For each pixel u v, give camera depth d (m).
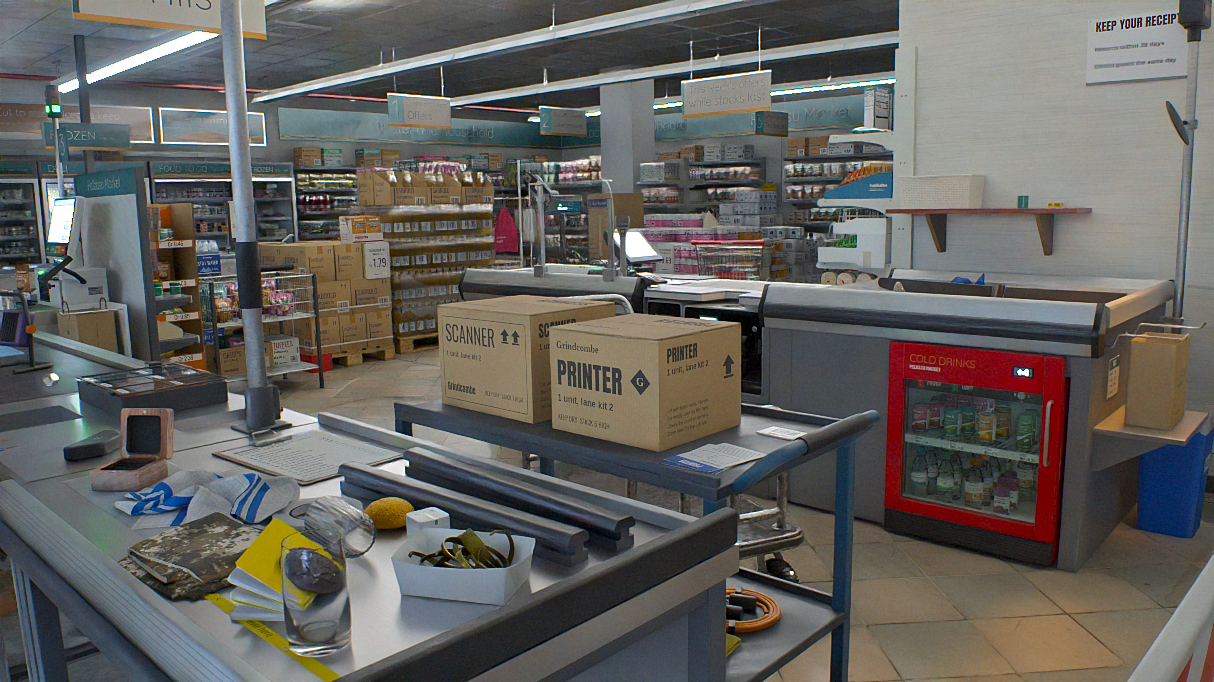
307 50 10.207
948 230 4.532
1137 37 3.825
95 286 4.430
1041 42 4.104
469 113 15.926
